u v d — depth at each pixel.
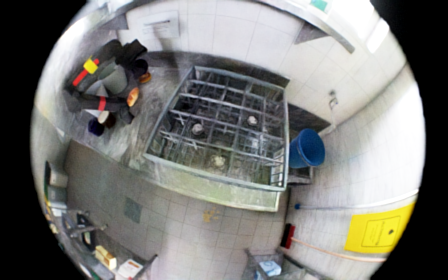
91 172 0.999
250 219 1.177
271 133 0.587
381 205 0.192
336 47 0.312
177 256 0.883
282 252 0.908
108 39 0.326
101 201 0.904
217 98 0.629
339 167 0.720
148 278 0.508
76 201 0.696
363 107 0.511
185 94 0.478
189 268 0.834
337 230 0.482
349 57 0.309
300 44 0.406
